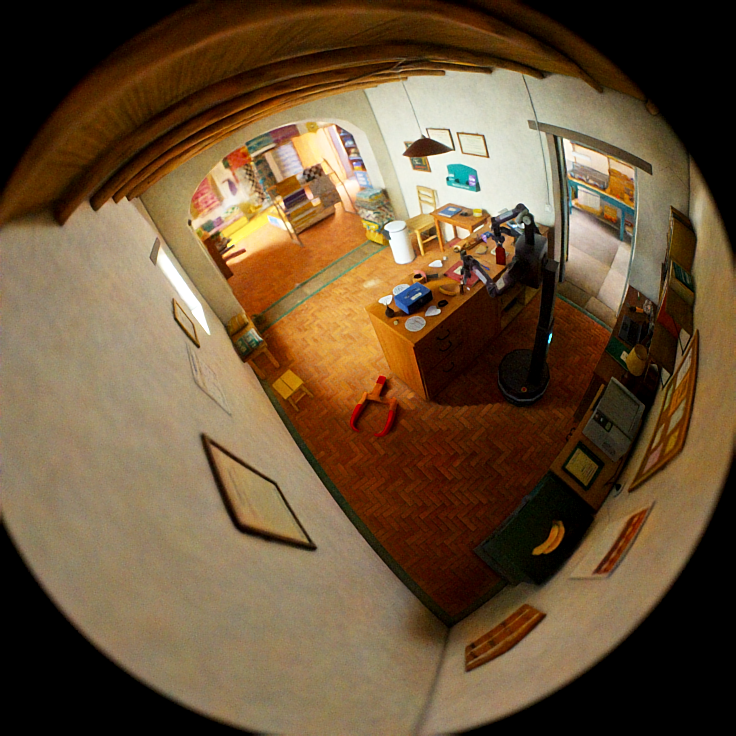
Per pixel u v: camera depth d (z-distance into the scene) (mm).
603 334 2501
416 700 292
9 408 144
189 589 340
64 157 218
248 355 3444
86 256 681
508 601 1051
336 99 2950
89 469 324
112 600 141
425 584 1754
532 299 3187
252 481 1143
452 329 2362
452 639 1015
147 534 370
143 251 1661
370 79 1709
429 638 971
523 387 2309
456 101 2193
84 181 444
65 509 191
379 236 4738
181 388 1130
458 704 195
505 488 2067
